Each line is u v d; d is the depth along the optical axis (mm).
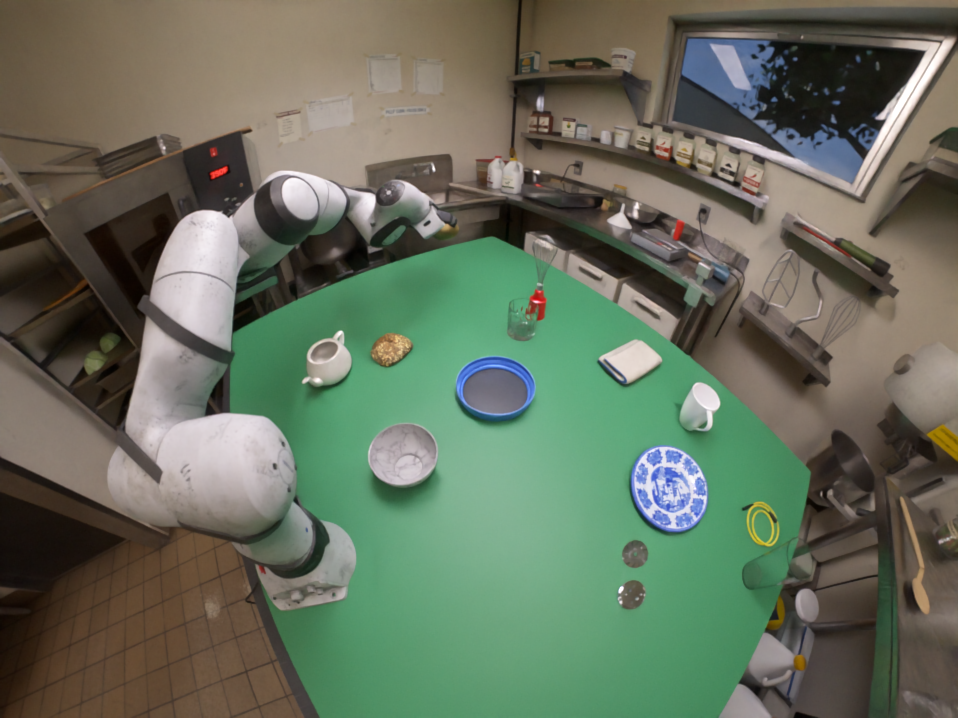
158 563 740
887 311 504
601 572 436
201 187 548
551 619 382
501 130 1726
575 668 314
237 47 505
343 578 392
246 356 790
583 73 947
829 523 693
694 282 872
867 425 682
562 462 596
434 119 1427
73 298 380
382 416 660
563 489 555
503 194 1558
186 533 906
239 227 245
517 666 323
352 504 513
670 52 744
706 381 771
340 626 346
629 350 801
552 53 1174
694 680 256
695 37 612
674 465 574
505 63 1281
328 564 362
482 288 1044
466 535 490
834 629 385
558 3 858
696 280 918
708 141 834
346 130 1185
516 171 1486
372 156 1409
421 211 649
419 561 451
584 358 811
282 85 768
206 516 150
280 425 622
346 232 1360
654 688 264
